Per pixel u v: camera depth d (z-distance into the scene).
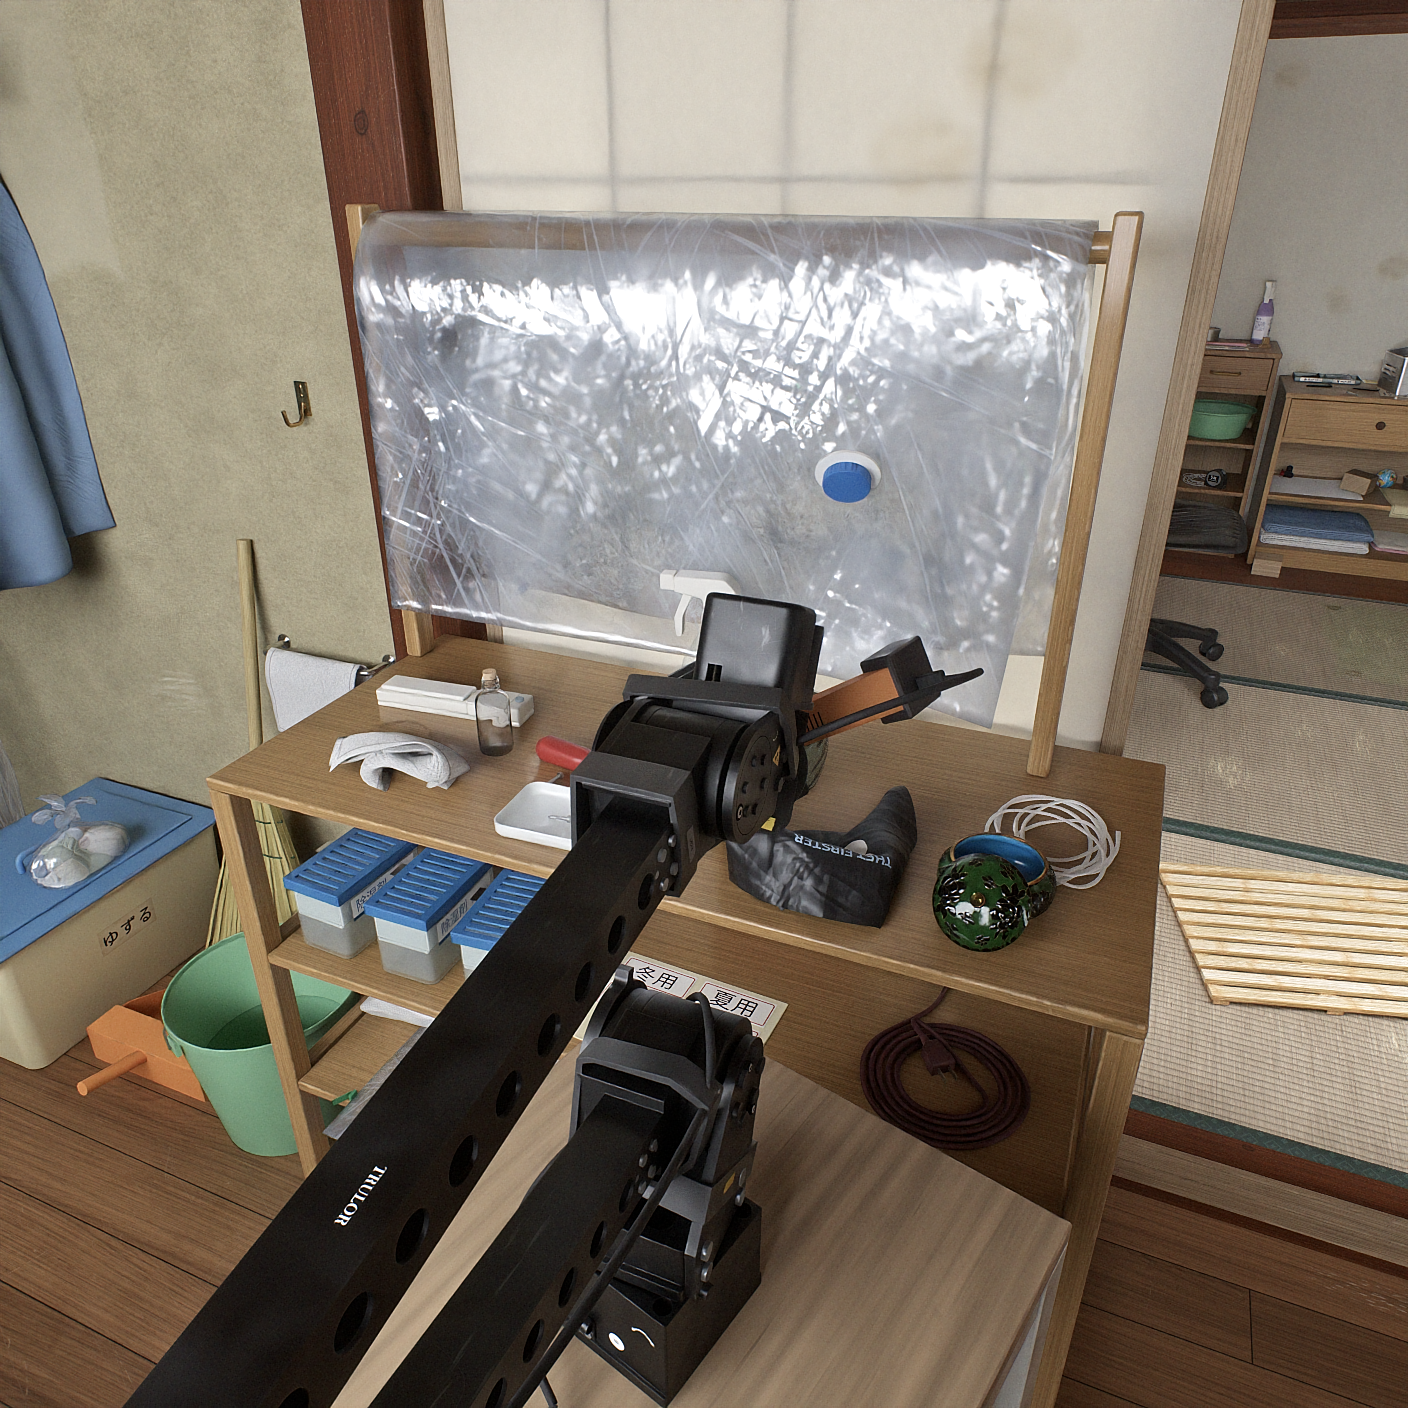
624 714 0.502
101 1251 1.424
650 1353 0.545
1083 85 1.012
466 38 1.228
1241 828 2.336
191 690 1.866
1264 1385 1.263
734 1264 0.576
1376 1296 1.363
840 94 1.098
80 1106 1.646
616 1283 0.547
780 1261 0.629
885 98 1.083
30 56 1.438
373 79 1.248
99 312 1.582
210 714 1.873
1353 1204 1.480
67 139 1.472
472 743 1.243
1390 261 3.715
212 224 1.435
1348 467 3.980
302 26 1.264
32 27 1.417
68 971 1.712
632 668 1.430
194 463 1.634
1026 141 1.050
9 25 1.431
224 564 1.701
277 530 1.624
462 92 1.257
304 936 1.300
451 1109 0.332
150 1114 1.631
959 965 0.893
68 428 1.689
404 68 1.246
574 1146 0.488
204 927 1.974
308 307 1.429
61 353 1.643
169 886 1.871
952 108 1.063
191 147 1.397
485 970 0.382
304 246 1.392
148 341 1.568
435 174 1.329
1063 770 1.184
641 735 0.486
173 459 1.648
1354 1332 1.321
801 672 0.559
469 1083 0.340
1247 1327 1.327
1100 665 1.240
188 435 1.615
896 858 0.972
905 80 1.070
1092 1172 0.909
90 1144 1.581
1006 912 0.894
